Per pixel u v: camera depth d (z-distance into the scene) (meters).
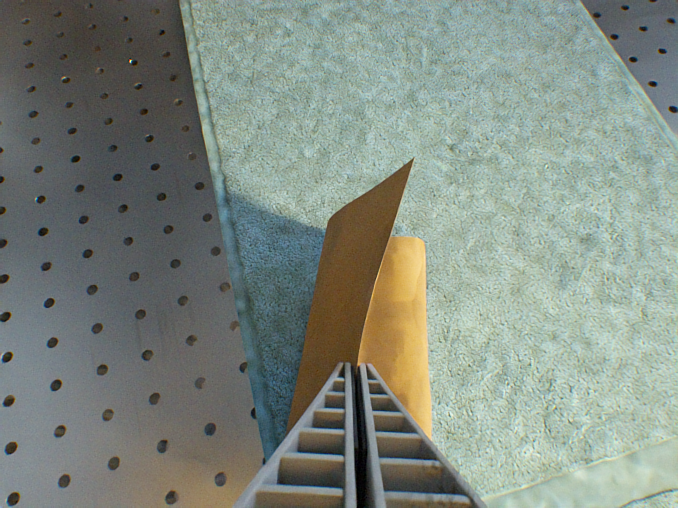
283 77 0.330
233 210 0.287
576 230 0.277
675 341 0.249
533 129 0.308
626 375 0.242
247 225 0.282
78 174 0.304
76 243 0.284
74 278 0.274
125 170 0.305
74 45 0.352
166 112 0.324
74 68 0.343
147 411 0.243
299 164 0.300
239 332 0.259
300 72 0.332
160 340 0.258
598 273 0.266
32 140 0.317
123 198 0.296
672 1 0.361
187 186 0.299
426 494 0.078
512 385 0.241
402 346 0.235
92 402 0.245
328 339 0.188
